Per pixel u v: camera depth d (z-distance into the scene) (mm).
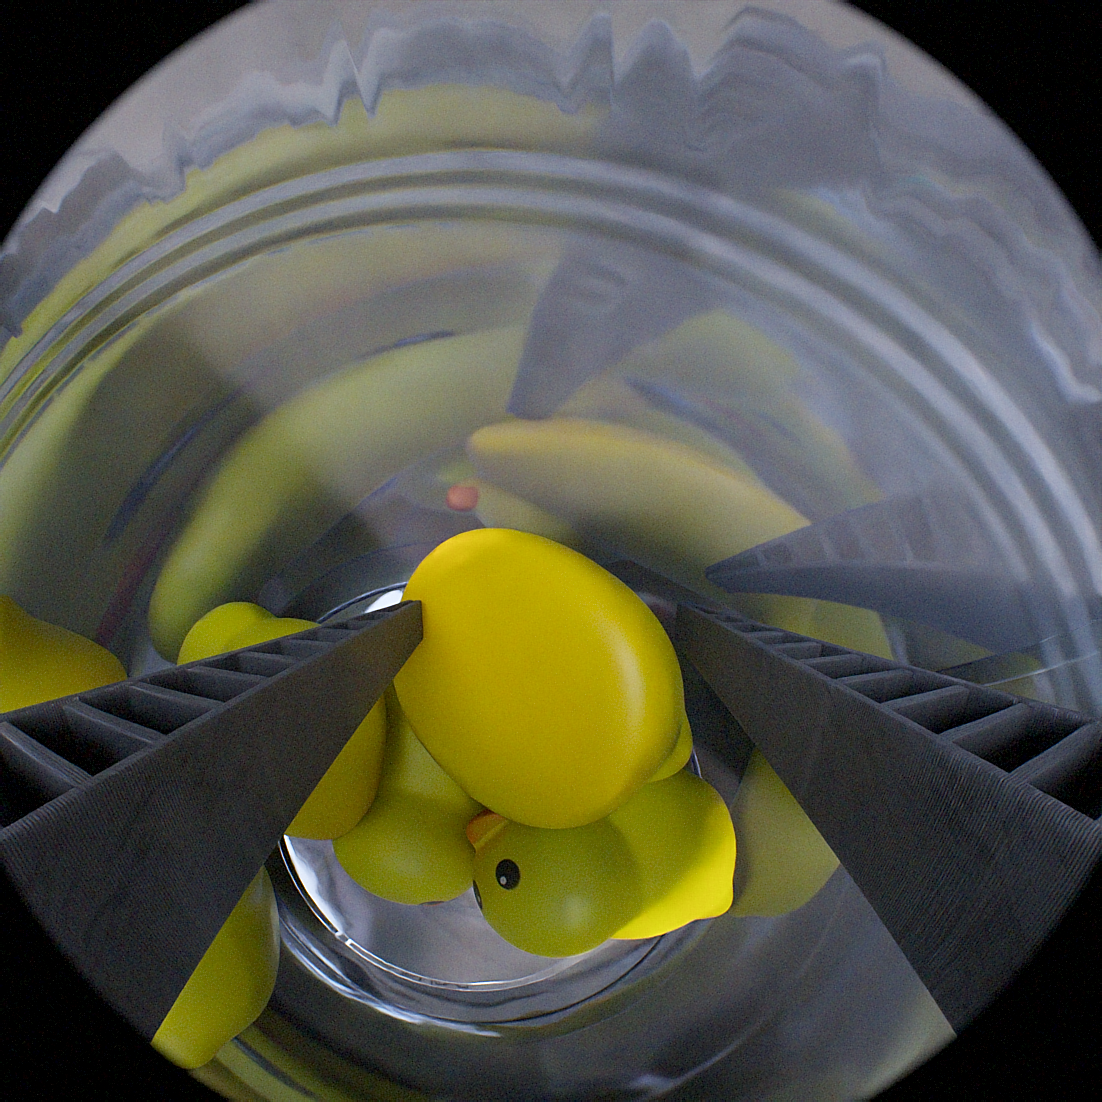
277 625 125
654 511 106
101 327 52
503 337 79
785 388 58
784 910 96
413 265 66
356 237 60
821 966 69
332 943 142
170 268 52
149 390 72
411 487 136
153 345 64
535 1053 106
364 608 203
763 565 90
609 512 118
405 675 118
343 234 59
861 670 56
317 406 99
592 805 85
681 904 101
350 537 159
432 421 107
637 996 122
